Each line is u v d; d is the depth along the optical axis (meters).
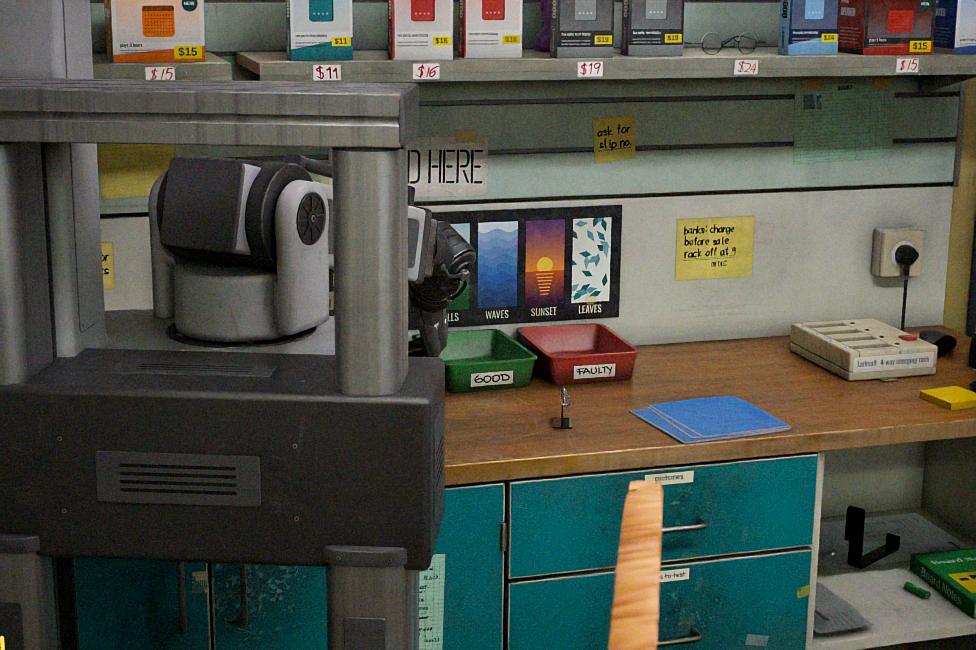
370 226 1.383
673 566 2.268
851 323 2.735
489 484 2.153
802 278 2.838
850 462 2.957
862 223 2.848
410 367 1.513
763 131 2.742
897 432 2.324
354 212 1.381
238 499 1.445
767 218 2.790
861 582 2.660
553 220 2.668
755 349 2.755
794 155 2.770
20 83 1.417
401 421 1.418
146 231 2.476
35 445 1.447
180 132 1.370
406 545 1.446
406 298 1.467
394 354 1.417
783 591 2.333
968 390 2.468
